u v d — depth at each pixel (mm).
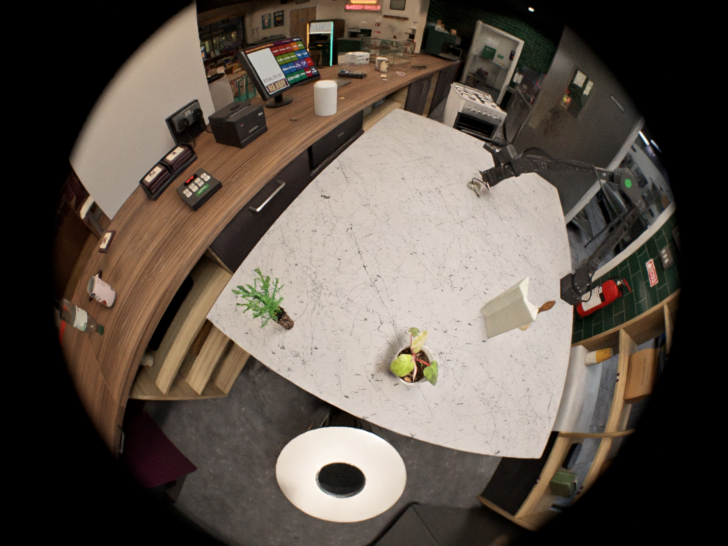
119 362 278
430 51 2258
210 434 870
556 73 686
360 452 454
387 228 710
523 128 1285
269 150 652
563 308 627
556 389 481
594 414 936
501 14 1410
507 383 502
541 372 514
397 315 583
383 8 2351
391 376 508
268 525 565
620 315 639
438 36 1944
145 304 373
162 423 790
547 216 857
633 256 614
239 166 609
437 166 899
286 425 1002
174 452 662
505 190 890
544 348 553
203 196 513
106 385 223
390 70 1320
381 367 517
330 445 458
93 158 279
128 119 377
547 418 433
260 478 787
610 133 686
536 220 826
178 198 537
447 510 652
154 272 416
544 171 1462
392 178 826
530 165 554
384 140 960
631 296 577
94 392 180
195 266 729
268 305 381
